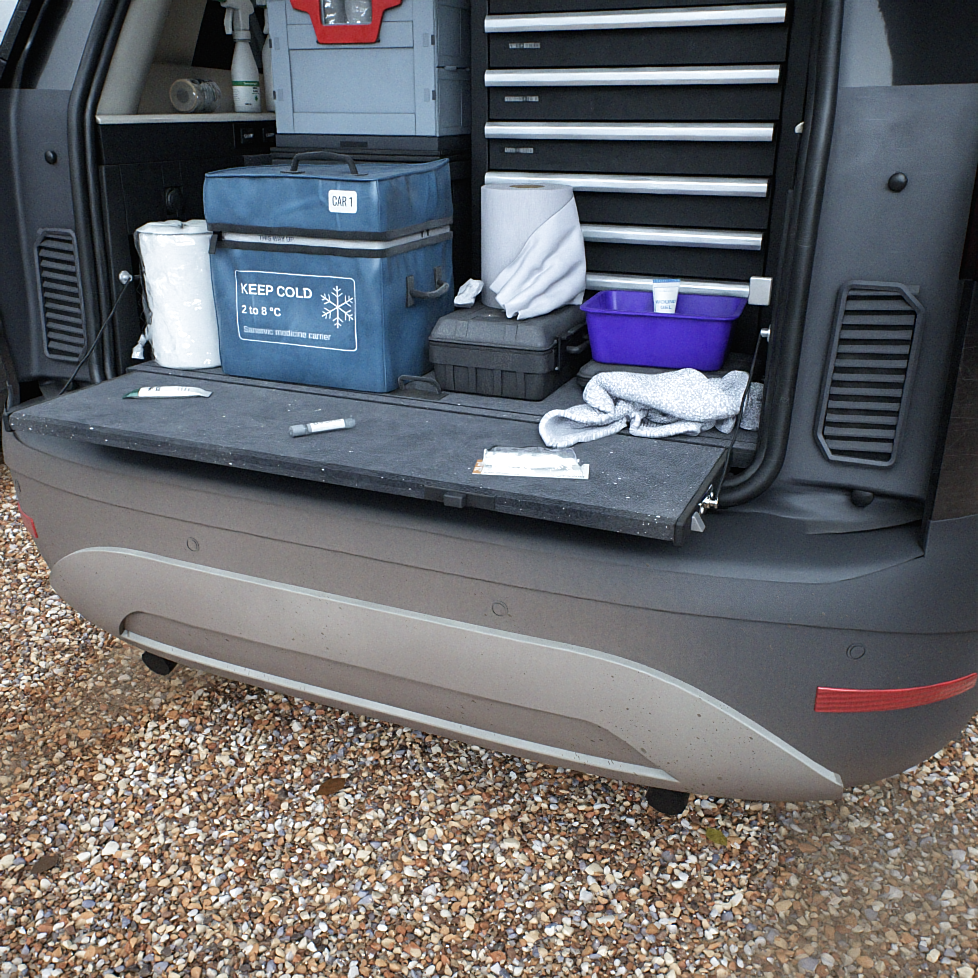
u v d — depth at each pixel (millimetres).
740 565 1290
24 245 1856
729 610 1289
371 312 1616
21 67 1798
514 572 1374
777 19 1565
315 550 1508
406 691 1568
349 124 1890
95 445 1709
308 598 1526
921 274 1262
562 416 1475
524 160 1831
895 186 1239
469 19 1880
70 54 1761
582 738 1471
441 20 1782
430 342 1647
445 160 1749
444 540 1411
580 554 1344
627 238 1772
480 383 1641
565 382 1721
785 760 1374
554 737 1498
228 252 1687
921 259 1257
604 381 1453
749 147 1668
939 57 1226
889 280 1277
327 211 1588
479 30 1787
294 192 1603
